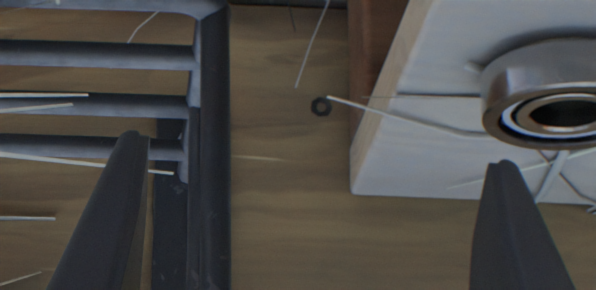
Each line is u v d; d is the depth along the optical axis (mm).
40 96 467
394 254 551
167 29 578
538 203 555
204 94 411
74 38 577
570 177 527
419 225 554
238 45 575
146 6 420
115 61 457
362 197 557
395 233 553
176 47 456
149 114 494
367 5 536
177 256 549
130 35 577
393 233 553
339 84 570
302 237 554
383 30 533
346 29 576
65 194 560
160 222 552
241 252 553
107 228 149
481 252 160
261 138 564
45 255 554
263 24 577
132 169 156
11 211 559
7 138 531
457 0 405
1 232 557
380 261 550
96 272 144
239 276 550
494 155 511
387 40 532
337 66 572
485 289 156
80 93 494
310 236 554
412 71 450
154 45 457
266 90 570
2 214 559
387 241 552
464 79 454
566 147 450
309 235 554
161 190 556
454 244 551
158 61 456
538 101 422
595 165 514
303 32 576
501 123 444
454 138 499
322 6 587
